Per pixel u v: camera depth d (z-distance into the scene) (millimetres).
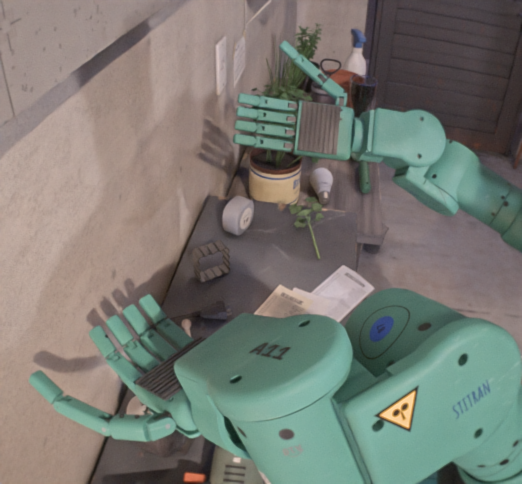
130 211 637
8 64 261
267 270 847
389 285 2088
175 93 751
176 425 346
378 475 219
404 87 2900
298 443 226
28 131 376
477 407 227
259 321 297
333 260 867
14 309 388
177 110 775
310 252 884
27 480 415
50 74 310
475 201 640
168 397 337
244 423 233
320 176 1204
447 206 650
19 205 380
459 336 217
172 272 875
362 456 220
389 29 2668
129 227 641
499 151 3018
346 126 668
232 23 1075
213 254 794
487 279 2108
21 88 280
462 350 217
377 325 272
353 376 236
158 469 562
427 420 219
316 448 228
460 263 2195
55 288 459
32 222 404
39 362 437
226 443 284
